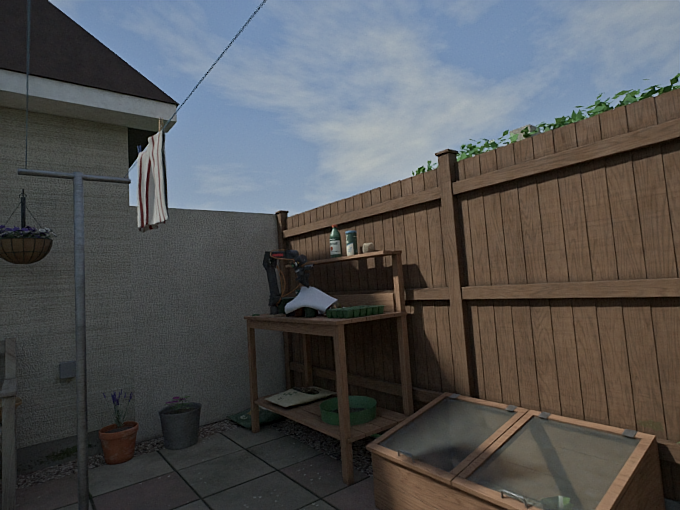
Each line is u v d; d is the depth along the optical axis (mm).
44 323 2812
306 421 2574
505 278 2151
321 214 3476
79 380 1886
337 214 3298
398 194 2762
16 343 2711
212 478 2409
